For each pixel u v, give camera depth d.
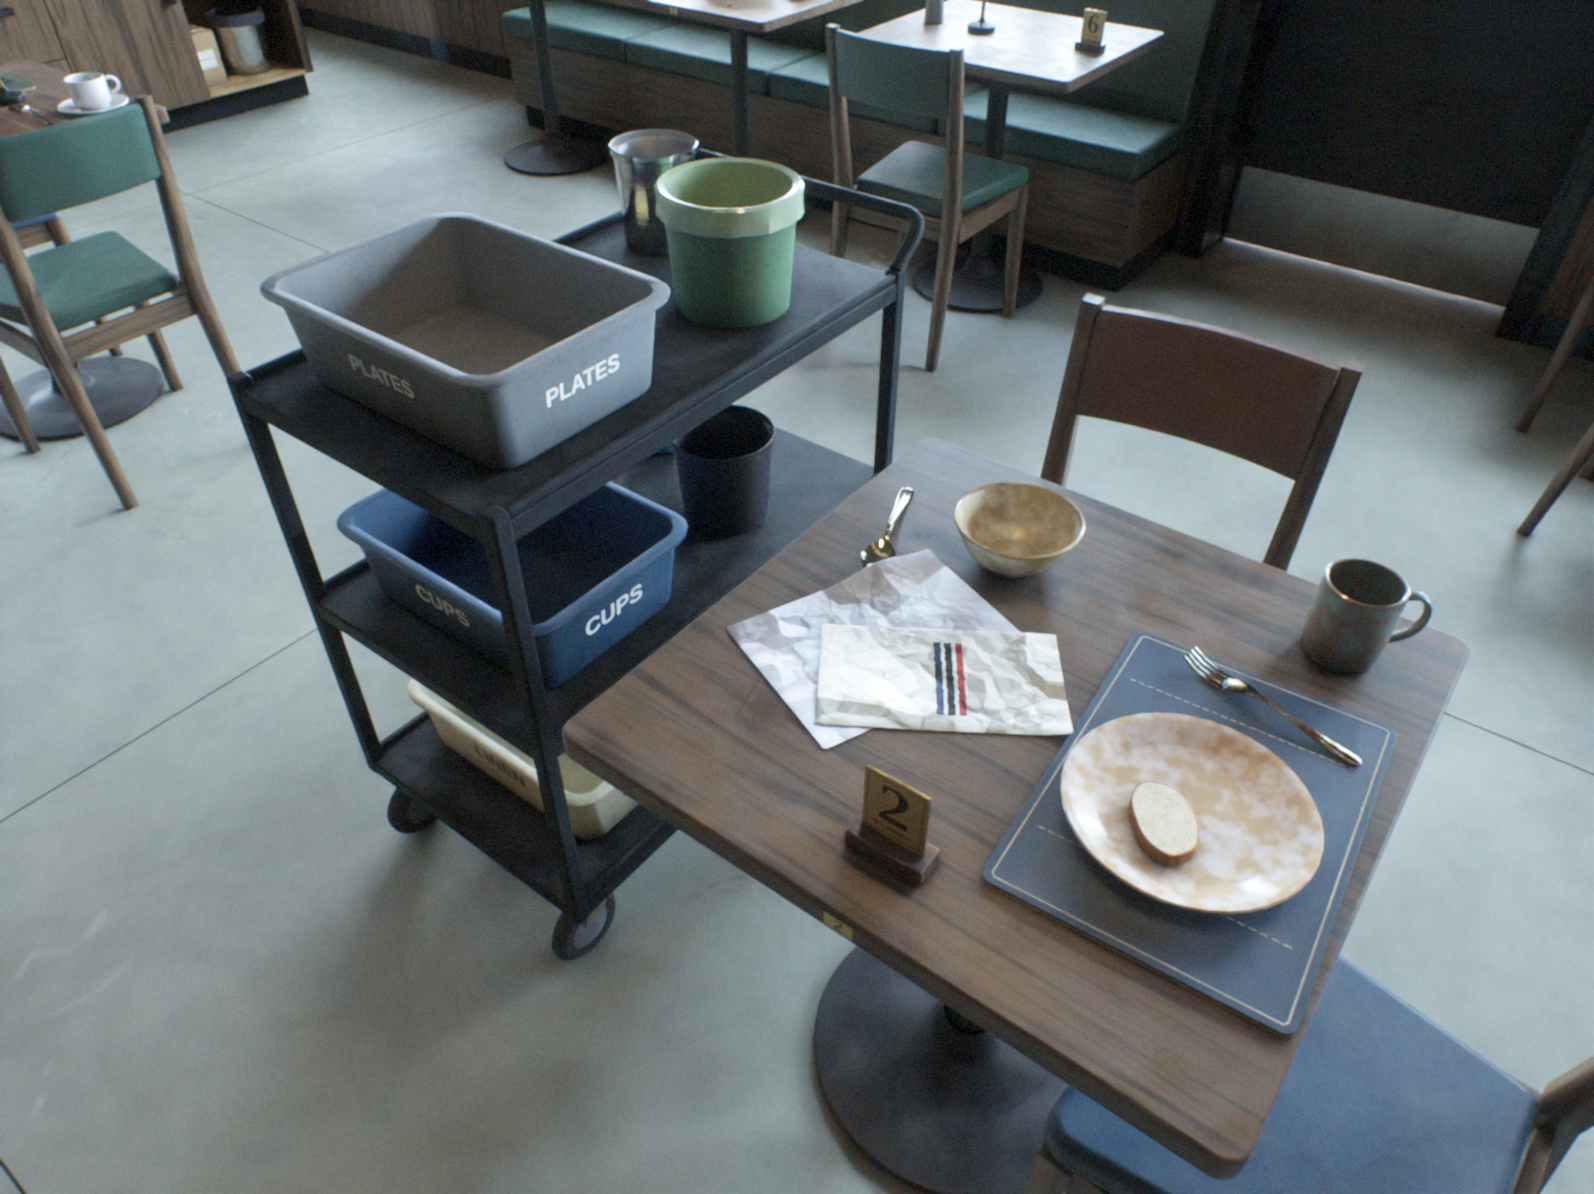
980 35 3.158
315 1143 1.533
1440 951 1.763
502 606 1.235
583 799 1.601
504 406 1.181
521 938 1.779
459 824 1.729
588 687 1.471
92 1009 1.684
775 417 3.003
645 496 1.807
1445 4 3.197
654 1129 1.548
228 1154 1.521
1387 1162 1.070
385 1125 1.552
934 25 3.244
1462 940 1.778
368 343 1.205
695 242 1.431
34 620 2.366
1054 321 3.441
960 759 1.078
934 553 1.327
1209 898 0.934
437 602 1.495
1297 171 3.664
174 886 1.853
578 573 1.648
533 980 1.722
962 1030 1.660
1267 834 0.996
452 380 1.141
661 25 4.392
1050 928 0.935
